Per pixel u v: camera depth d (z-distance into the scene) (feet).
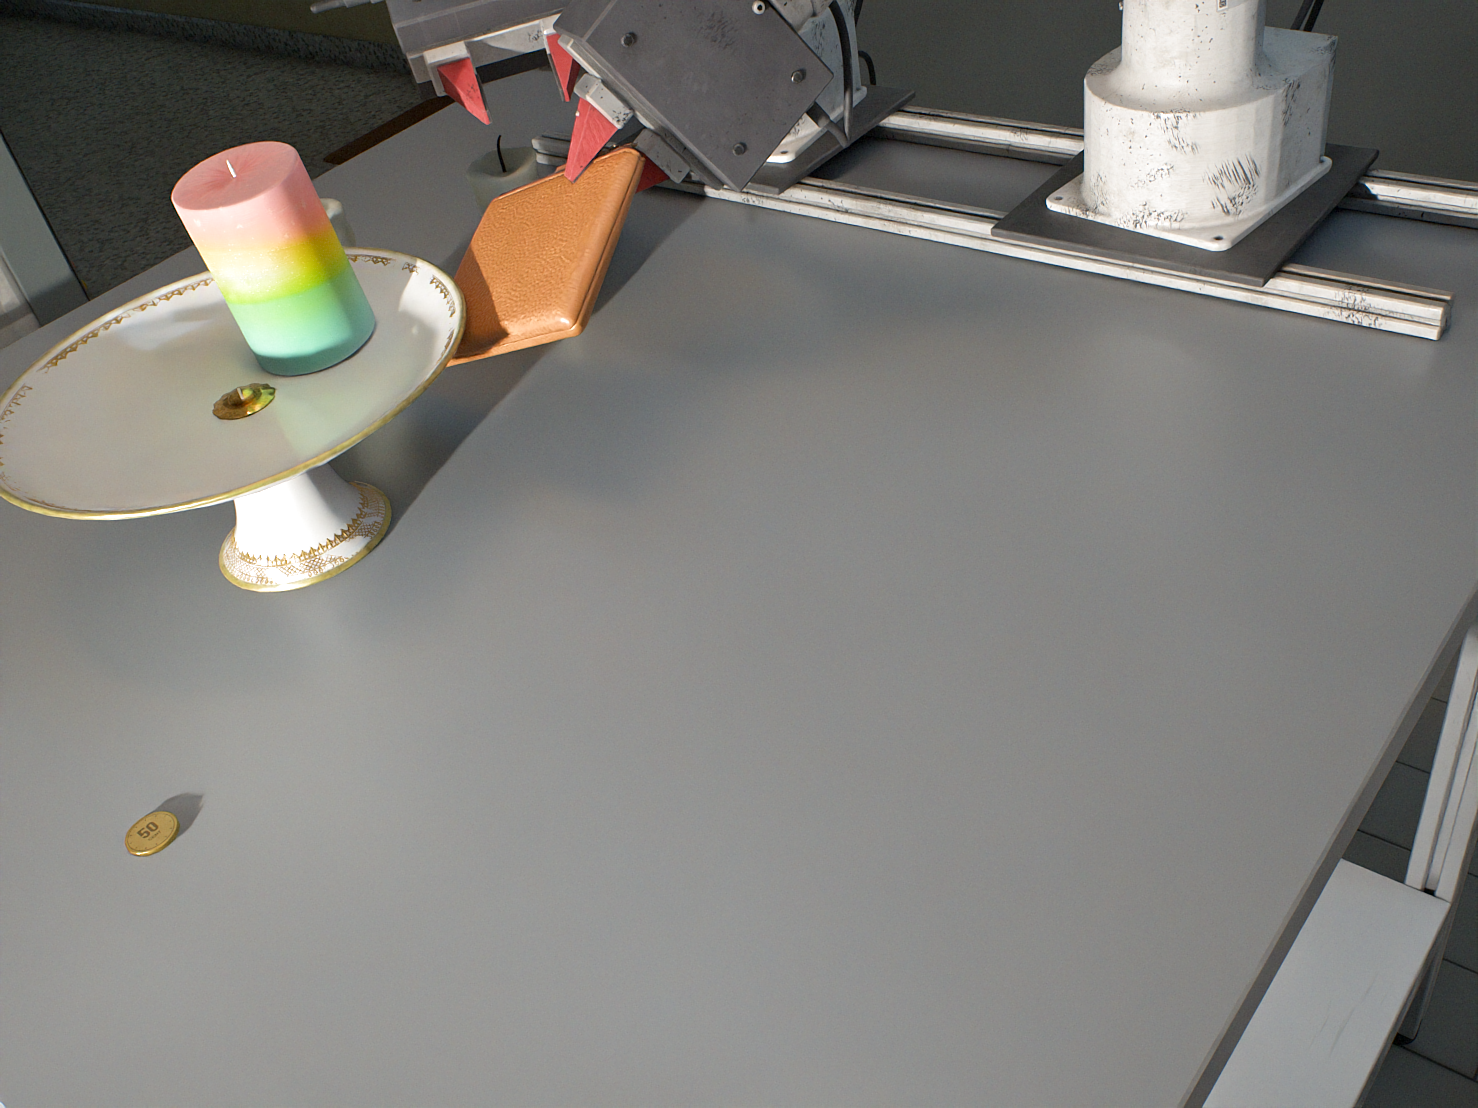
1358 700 1.858
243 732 2.172
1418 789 4.976
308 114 12.461
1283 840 1.708
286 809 2.028
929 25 5.625
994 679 1.996
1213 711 1.884
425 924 1.824
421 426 2.791
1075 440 2.401
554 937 1.775
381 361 2.394
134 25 15.391
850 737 1.956
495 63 2.625
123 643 2.399
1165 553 2.142
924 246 3.026
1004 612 2.100
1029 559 2.183
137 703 2.269
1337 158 2.844
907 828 1.816
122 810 2.082
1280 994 3.632
